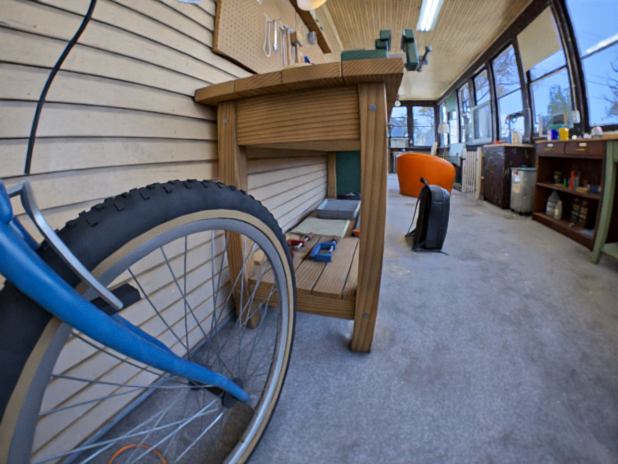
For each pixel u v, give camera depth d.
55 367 0.194
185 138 0.636
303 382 0.520
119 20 0.362
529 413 0.214
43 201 0.256
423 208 1.417
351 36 3.190
